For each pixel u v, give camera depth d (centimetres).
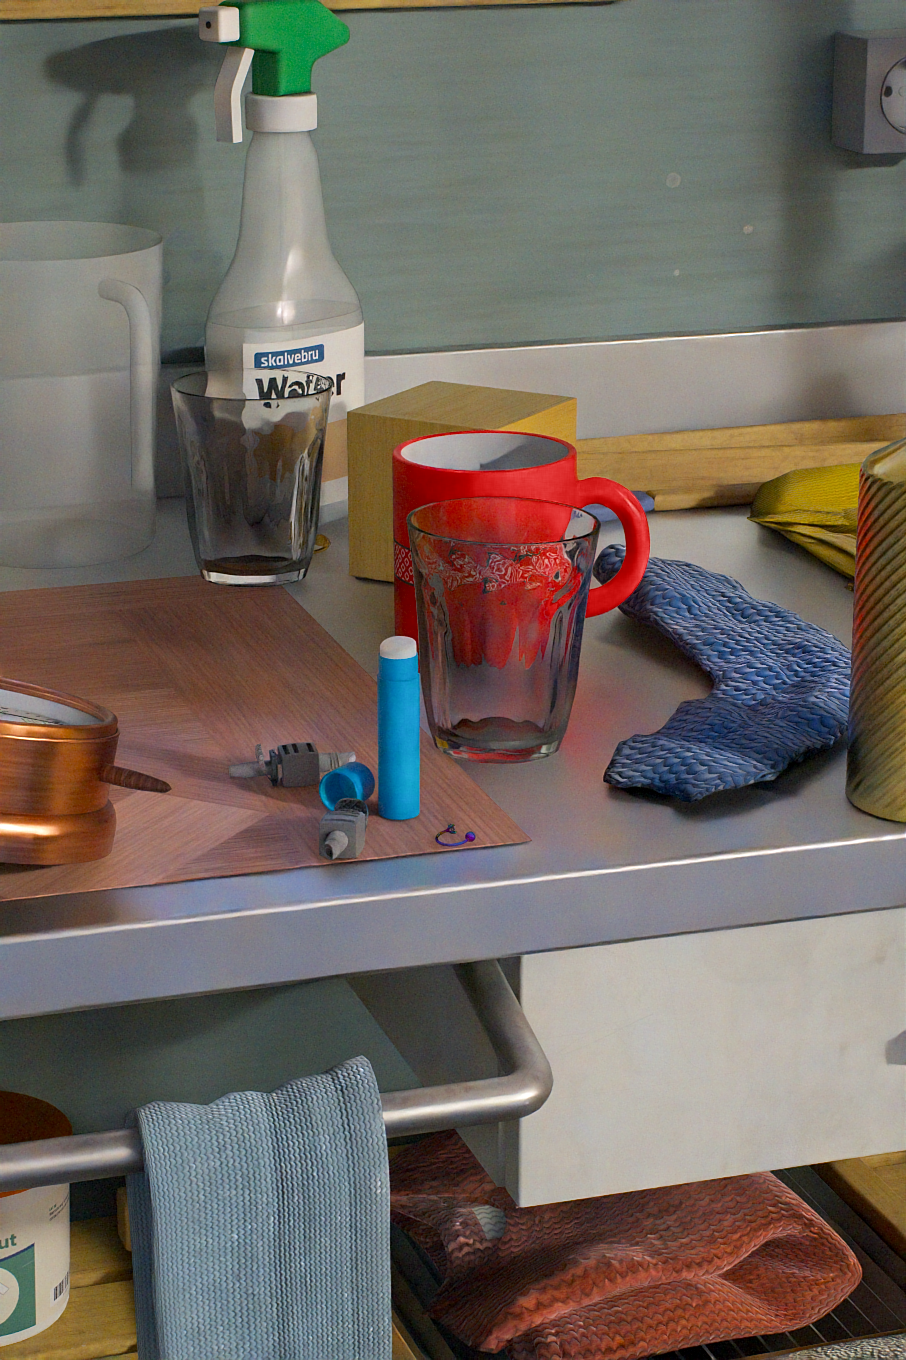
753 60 171.3
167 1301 106.6
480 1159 124.6
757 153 172.9
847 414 177.4
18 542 158.0
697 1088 121.9
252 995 178.3
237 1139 106.6
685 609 140.8
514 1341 153.8
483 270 170.0
